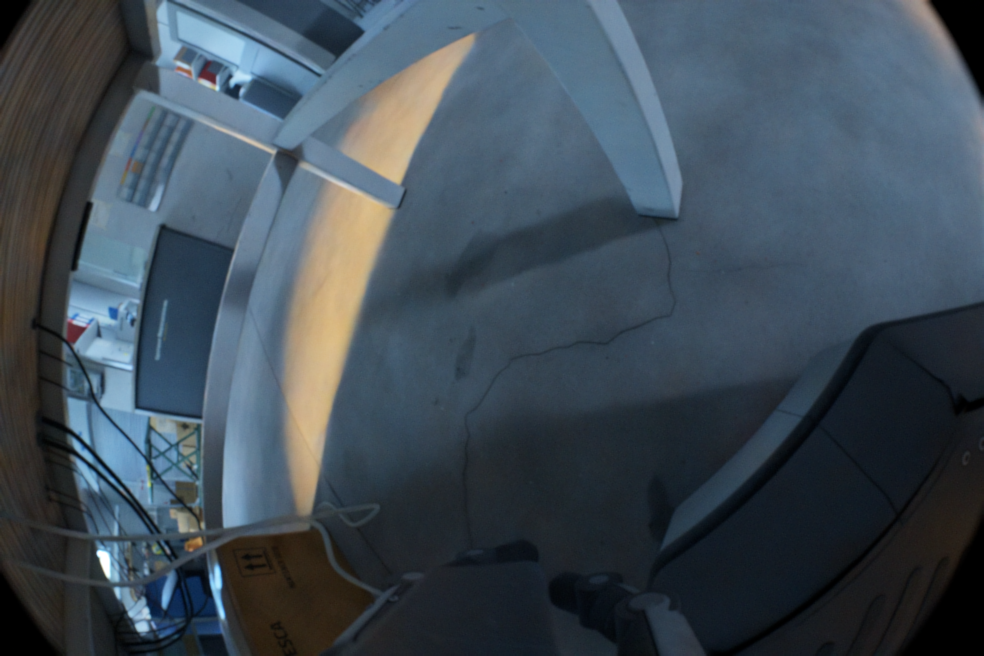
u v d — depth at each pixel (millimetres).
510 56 695
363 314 808
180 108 378
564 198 500
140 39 221
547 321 472
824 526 73
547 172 533
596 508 355
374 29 229
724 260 325
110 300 2924
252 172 2276
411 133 903
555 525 382
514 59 681
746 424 270
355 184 709
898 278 157
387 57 244
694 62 376
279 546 585
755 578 88
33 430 173
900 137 133
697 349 330
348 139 1321
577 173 493
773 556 89
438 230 686
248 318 1879
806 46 228
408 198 802
